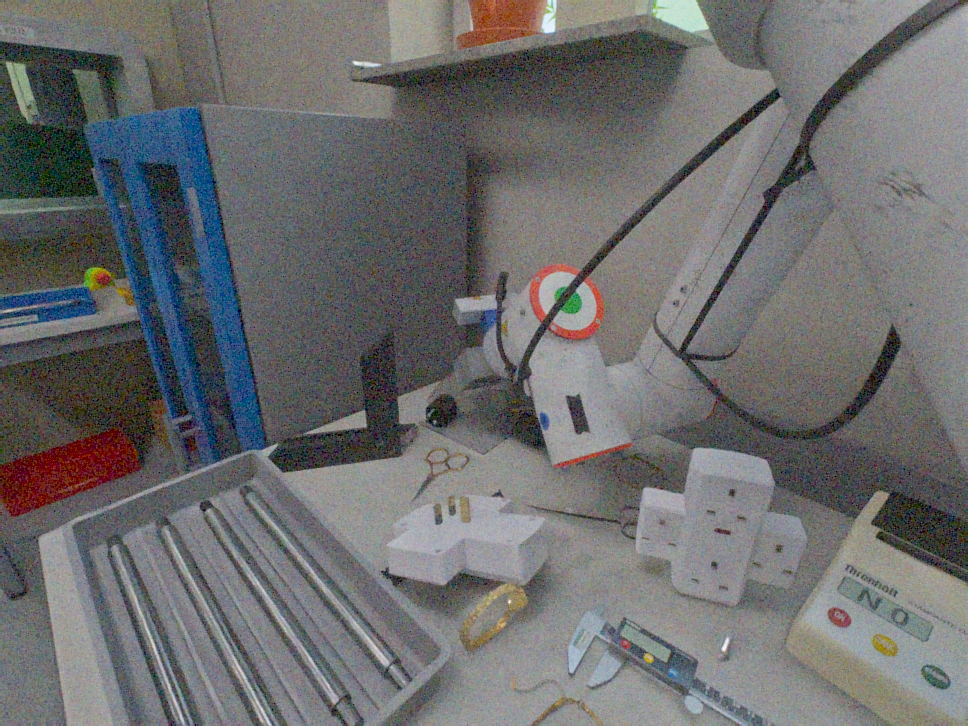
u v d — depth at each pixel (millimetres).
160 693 320
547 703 334
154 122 526
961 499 442
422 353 772
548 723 322
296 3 1038
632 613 401
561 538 478
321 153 562
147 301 972
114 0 1478
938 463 461
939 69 126
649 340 452
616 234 256
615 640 364
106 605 393
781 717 328
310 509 453
